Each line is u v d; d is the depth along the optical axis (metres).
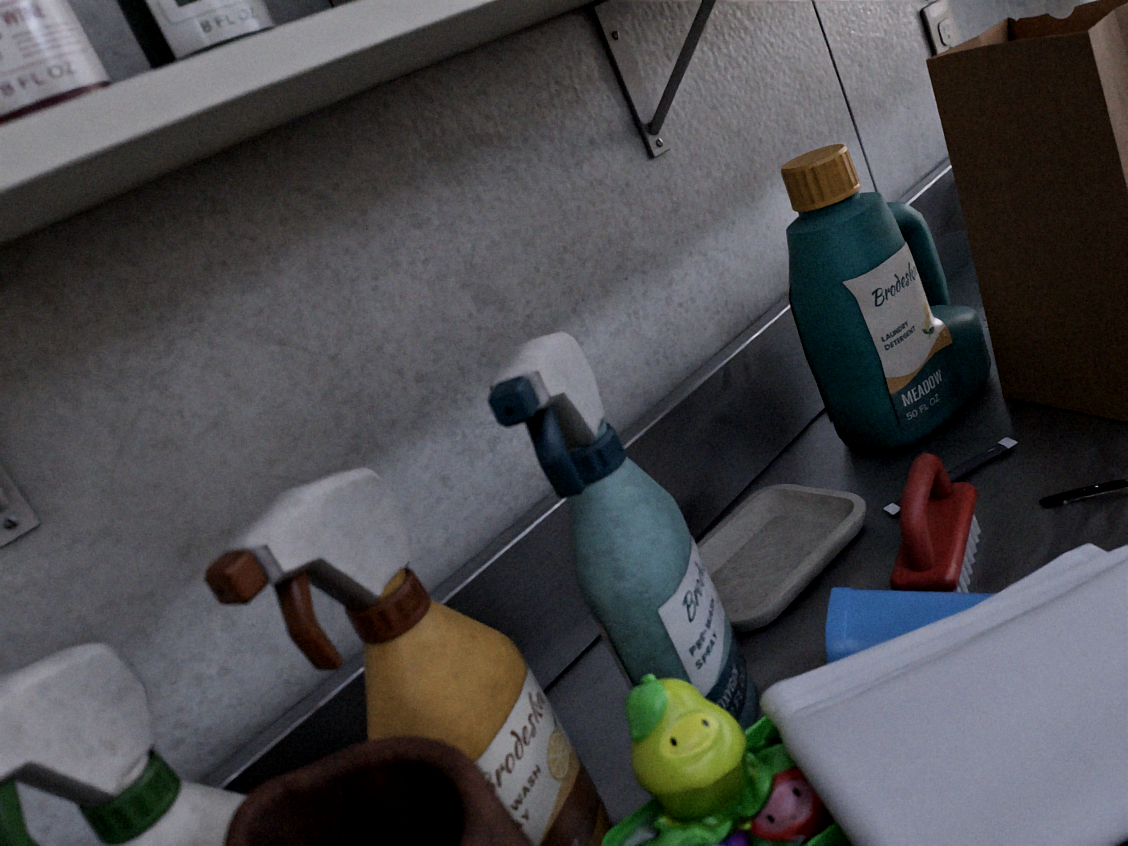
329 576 0.379
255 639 0.518
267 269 0.527
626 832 0.419
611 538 0.456
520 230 0.644
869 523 0.646
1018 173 0.607
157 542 0.485
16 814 0.305
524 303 0.645
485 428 0.622
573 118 0.676
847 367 0.695
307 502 0.373
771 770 0.406
